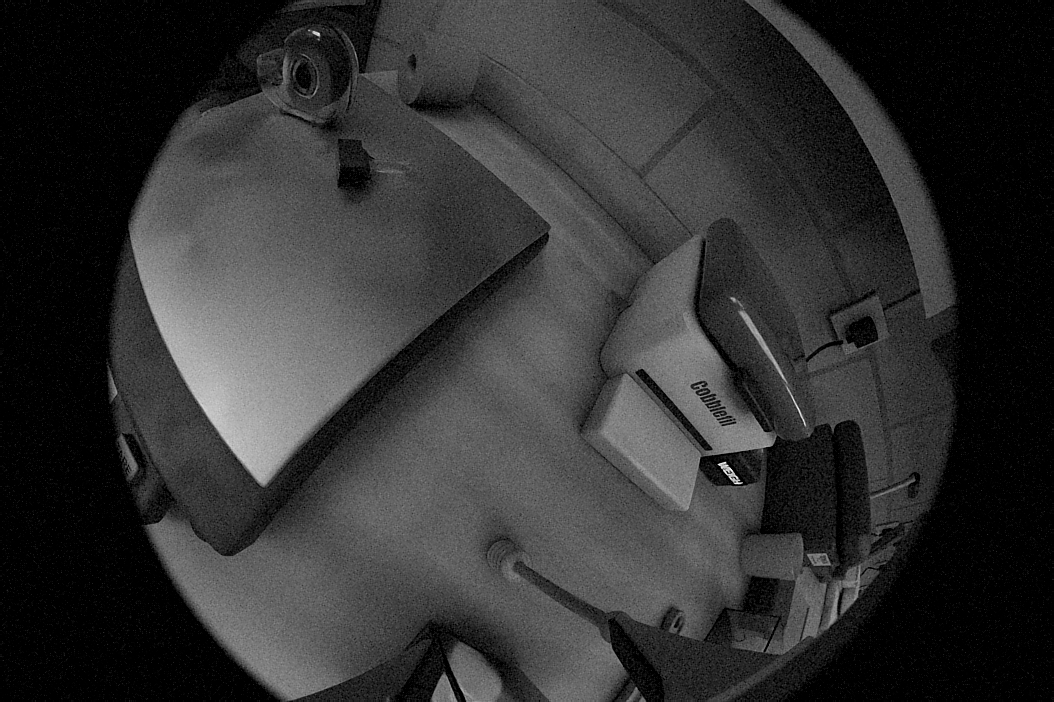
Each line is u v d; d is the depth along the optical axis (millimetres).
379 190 148
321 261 117
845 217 208
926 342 187
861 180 168
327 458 127
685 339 179
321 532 111
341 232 127
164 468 54
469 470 165
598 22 210
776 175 236
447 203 171
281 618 78
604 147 315
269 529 97
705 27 162
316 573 101
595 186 359
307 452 96
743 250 192
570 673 135
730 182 276
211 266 84
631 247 374
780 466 357
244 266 94
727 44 164
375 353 118
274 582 86
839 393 341
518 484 177
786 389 156
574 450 208
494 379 197
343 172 135
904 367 232
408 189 159
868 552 175
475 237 172
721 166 269
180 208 75
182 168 75
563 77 283
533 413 203
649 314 221
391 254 138
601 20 207
